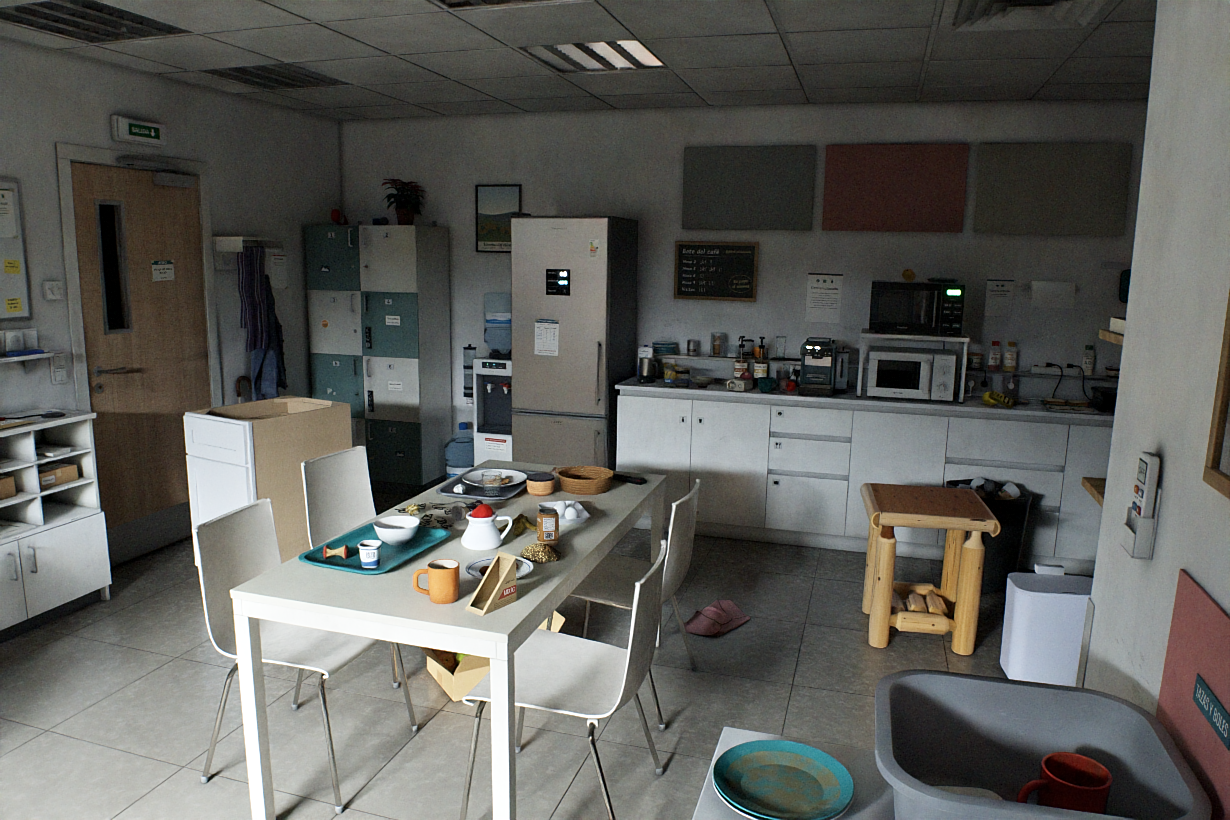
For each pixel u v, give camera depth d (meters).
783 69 4.125
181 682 3.202
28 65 3.678
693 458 4.974
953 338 4.486
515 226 4.944
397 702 3.110
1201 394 1.085
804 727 2.992
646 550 4.806
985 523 3.411
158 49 3.817
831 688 3.272
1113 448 1.469
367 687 3.214
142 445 4.476
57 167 3.860
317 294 5.671
